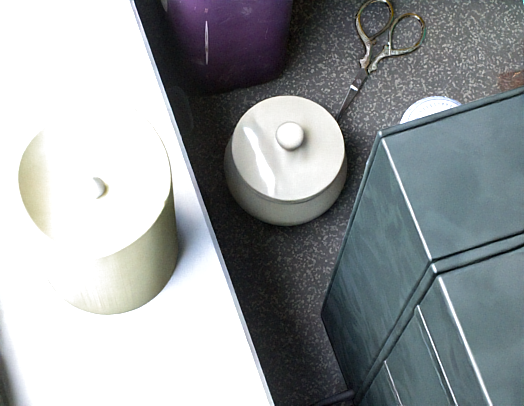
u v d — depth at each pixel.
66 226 0.620
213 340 0.709
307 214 0.888
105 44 0.764
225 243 0.924
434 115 0.587
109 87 0.755
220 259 0.725
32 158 0.618
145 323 0.710
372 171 0.616
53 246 0.608
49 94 0.752
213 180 0.939
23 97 0.751
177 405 0.696
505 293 0.560
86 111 0.620
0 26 0.765
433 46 0.982
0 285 0.714
